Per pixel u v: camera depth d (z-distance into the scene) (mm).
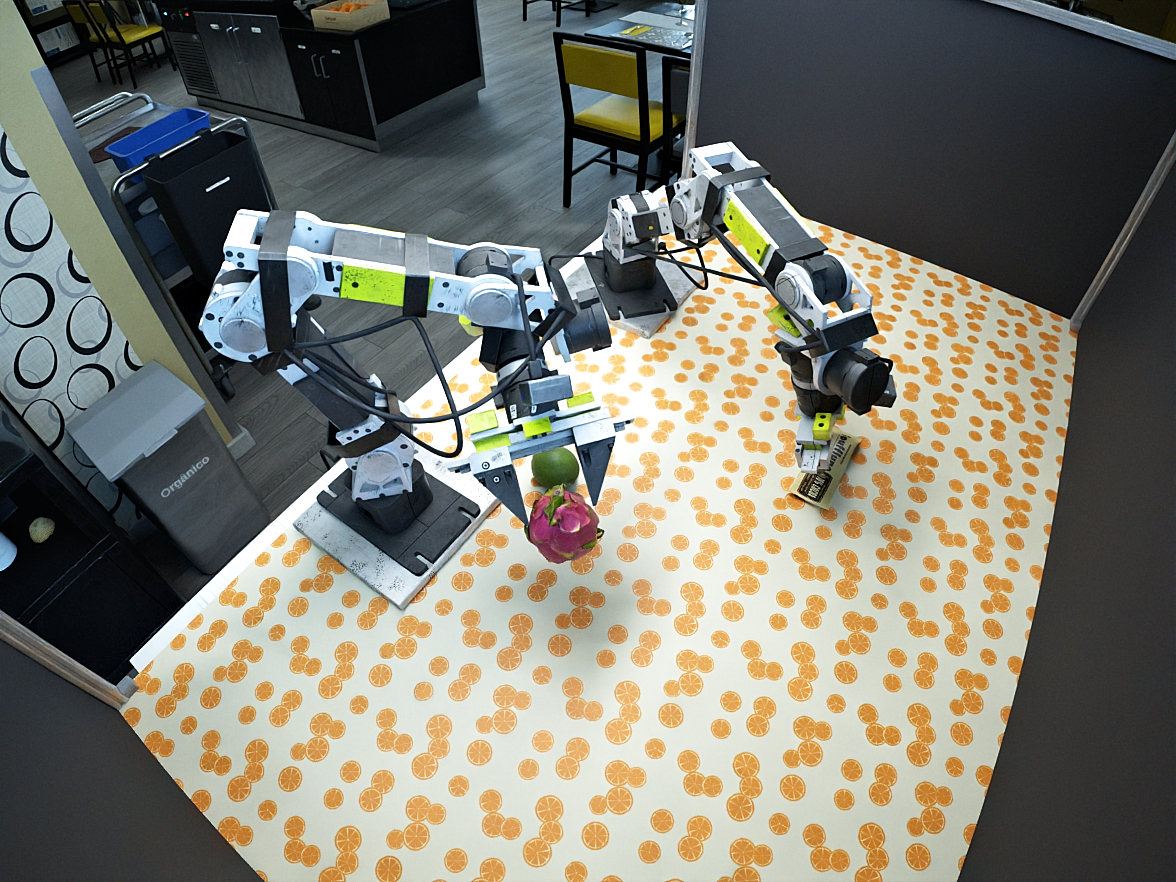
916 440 961
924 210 1211
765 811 631
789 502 890
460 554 843
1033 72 922
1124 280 942
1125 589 547
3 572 1195
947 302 1190
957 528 855
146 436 1448
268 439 2162
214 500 1699
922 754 660
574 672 738
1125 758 412
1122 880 340
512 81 4343
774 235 726
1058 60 884
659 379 1052
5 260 1226
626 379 1053
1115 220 989
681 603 794
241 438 2081
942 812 616
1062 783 484
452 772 663
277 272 522
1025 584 792
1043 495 887
